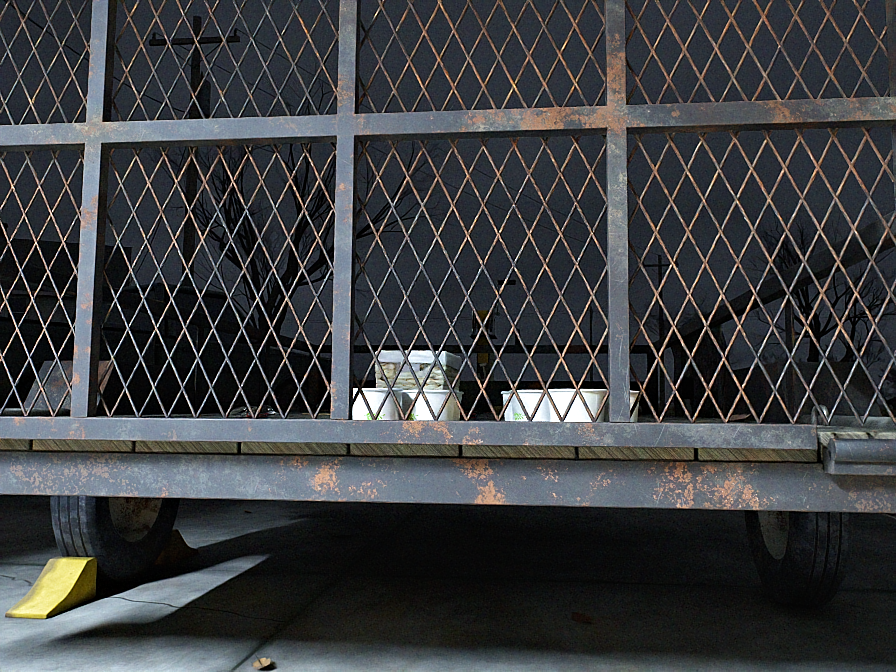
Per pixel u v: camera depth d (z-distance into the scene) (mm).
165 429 1024
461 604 1916
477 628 1710
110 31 1097
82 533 1931
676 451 1002
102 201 1075
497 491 1017
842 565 1751
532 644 1598
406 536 2905
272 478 1050
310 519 3316
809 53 1006
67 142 1078
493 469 1020
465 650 1555
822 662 1499
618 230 986
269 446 1058
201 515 3410
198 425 1020
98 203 1066
